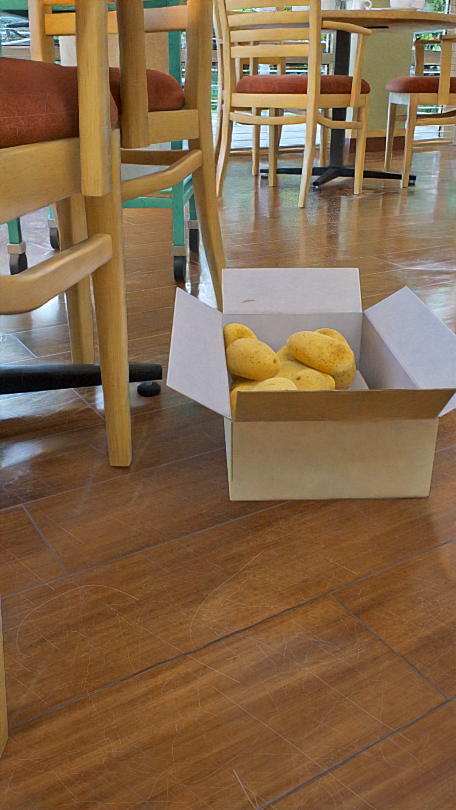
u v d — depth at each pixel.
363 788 0.511
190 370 0.880
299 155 4.821
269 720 0.567
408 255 2.072
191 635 0.654
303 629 0.661
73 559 0.757
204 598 0.701
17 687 0.597
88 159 0.646
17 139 0.571
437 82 3.212
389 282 1.795
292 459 0.842
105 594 0.706
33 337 1.409
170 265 1.954
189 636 0.653
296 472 0.849
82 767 0.527
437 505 0.855
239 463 0.842
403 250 2.133
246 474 0.848
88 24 0.607
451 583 0.722
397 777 0.519
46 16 1.453
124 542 0.786
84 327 1.150
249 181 3.574
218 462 0.950
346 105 2.901
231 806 0.499
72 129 0.664
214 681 0.604
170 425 1.051
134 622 0.670
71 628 0.662
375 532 0.804
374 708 0.577
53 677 0.607
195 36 1.267
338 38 3.301
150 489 0.887
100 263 0.769
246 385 1.046
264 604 0.693
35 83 0.612
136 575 0.733
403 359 0.988
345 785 0.514
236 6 2.752
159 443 0.999
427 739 0.550
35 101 0.595
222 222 2.544
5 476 0.916
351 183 3.516
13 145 0.571
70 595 0.704
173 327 0.985
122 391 0.889
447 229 2.438
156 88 1.210
